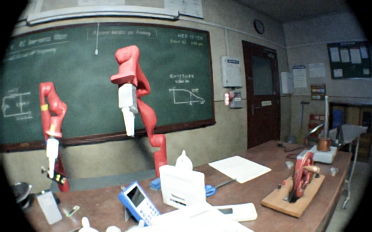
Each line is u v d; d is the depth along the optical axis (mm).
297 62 3461
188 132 2365
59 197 556
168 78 2155
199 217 390
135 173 1369
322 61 2873
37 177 1341
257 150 1155
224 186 726
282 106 3581
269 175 763
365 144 1926
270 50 3228
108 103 1803
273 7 2858
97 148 1772
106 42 1733
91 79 1685
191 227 351
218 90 2591
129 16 1858
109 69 1783
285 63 3641
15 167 1157
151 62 2031
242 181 745
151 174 1354
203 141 2497
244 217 468
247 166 906
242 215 475
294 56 3502
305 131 3464
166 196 606
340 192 732
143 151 2059
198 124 2314
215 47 2533
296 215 410
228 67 2531
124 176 1303
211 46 2495
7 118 1103
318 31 2776
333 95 2751
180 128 2182
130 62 665
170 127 2191
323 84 2938
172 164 2265
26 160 1269
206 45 2420
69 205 518
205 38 2406
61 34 1430
